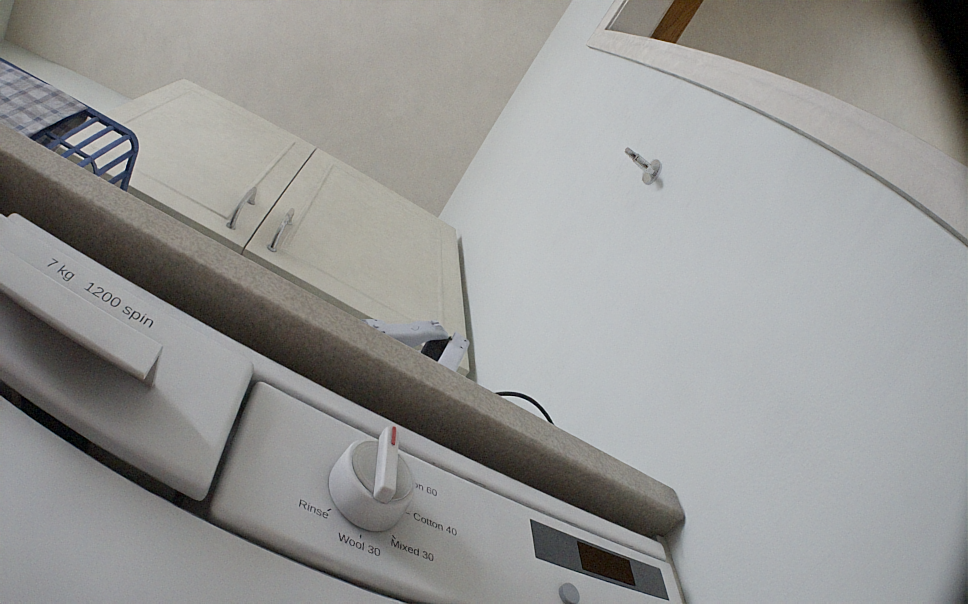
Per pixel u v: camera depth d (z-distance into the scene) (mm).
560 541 357
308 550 245
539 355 886
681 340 573
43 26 1520
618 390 651
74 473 195
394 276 1170
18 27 1490
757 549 368
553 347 853
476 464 372
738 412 452
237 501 239
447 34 1724
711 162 627
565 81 1339
